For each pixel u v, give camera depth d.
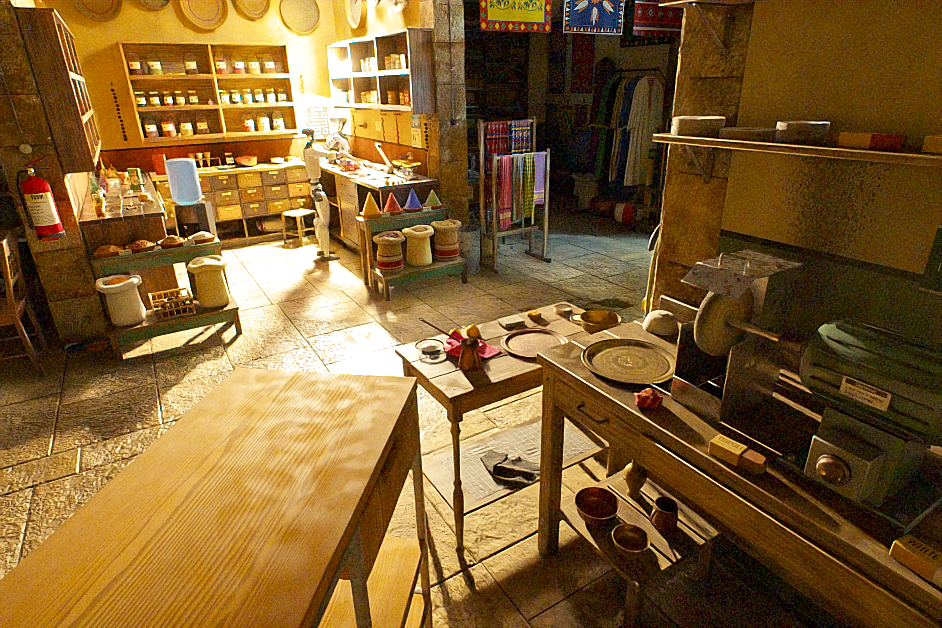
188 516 0.963
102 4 5.313
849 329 1.116
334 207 6.559
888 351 1.054
